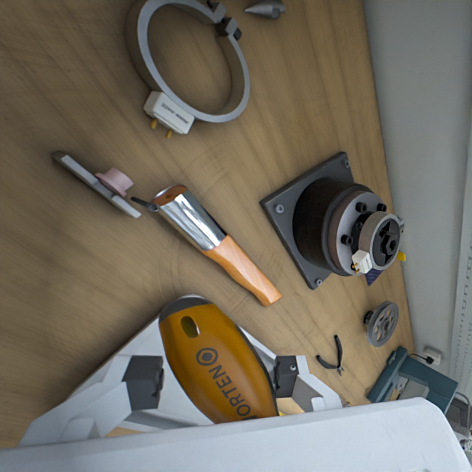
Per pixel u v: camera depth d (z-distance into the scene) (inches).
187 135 10.17
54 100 6.70
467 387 56.98
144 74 8.07
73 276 8.53
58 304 8.38
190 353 3.97
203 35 9.24
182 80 9.28
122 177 8.12
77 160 7.63
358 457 3.82
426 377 43.68
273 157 14.06
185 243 11.69
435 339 47.89
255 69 11.42
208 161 11.28
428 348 51.20
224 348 4.26
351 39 15.24
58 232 7.81
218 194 12.24
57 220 7.70
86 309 9.16
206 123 10.61
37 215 7.24
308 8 12.26
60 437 2.47
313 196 15.89
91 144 7.79
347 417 4.31
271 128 13.30
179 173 10.45
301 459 3.39
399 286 36.70
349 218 16.30
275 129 13.51
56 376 8.88
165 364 12.62
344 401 31.71
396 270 34.02
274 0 10.37
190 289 12.63
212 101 10.47
